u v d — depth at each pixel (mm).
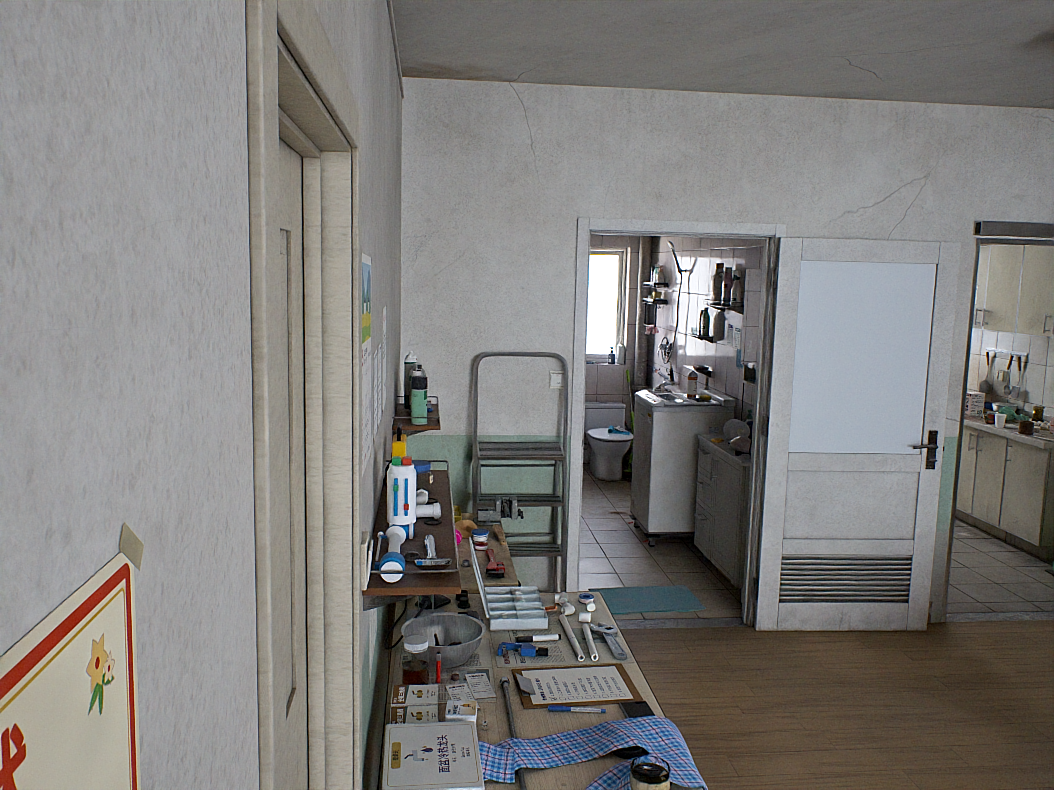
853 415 4530
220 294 550
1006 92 4141
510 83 4195
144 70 399
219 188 545
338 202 1478
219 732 558
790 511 4575
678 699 3895
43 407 297
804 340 4461
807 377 4489
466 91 4178
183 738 475
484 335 4347
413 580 1843
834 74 3859
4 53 268
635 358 8353
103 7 349
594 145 4279
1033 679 4178
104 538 355
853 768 3385
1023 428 6100
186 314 473
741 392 5937
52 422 305
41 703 295
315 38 905
